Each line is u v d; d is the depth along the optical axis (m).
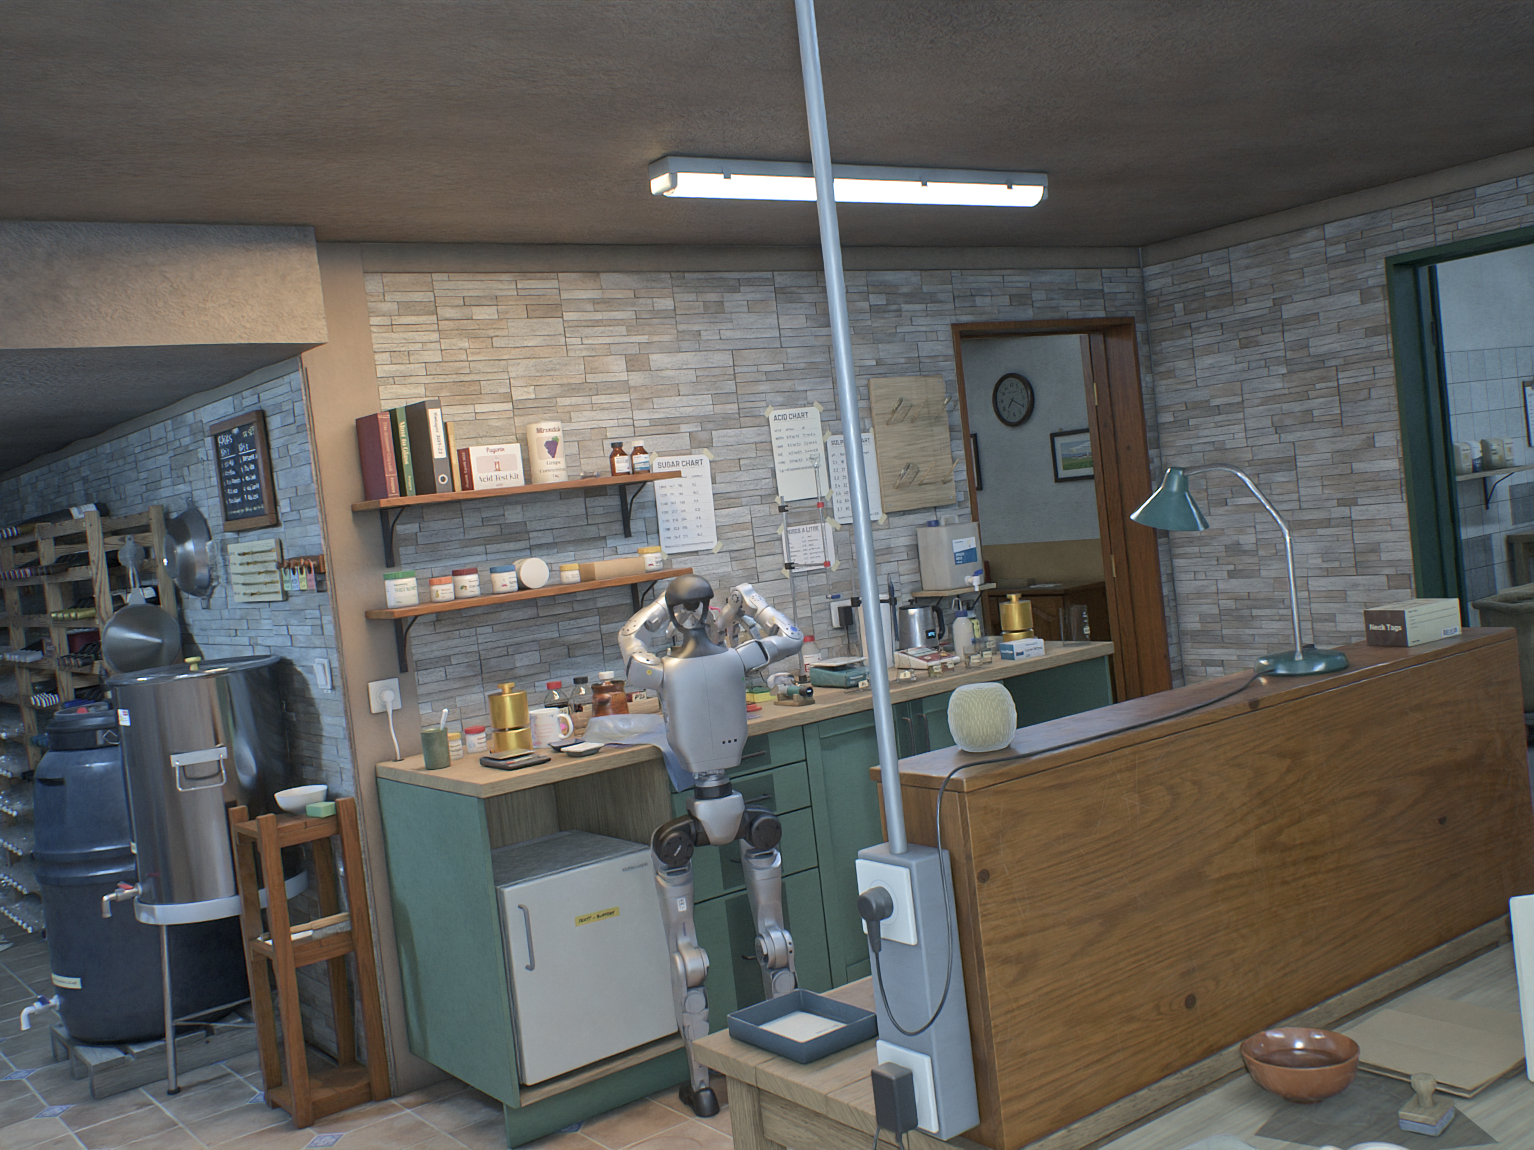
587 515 4.557
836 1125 1.972
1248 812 1.951
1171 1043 1.848
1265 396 5.701
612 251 4.636
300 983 4.685
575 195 3.859
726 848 4.025
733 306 4.895
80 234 3.553
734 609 4.097
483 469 4.213
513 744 3.933
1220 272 5.794
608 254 4.627
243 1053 4.656
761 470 4.942
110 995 4.493
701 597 3.745
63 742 4.557
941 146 3.781
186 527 4.878
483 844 3.638
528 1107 3.743
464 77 2.752
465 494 4.100
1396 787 2.146
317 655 4.233
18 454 6.361
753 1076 2.030
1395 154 4.669
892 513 5.269
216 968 4.620
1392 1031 1.899
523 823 4.374
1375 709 2.123
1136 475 6.082
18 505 7.090
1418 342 5.315
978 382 9.046
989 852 1.680
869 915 1.671
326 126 2.973
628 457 4.645
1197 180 4.701
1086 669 5.019
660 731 4.046
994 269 5.599
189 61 2.503
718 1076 4.018
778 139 3.504
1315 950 2.024
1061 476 8.602
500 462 4.248
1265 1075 1.740
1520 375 7.761
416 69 2.675
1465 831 2.246
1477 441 7.506
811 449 5.056
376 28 2.440
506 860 3.995
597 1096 3.857
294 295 3.843
